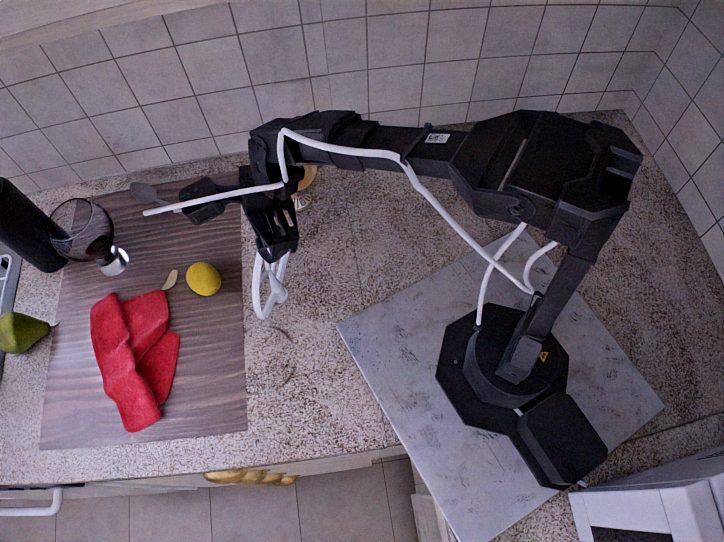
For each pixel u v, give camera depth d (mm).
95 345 704
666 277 736
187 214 500
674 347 674
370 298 742
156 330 710
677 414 622
